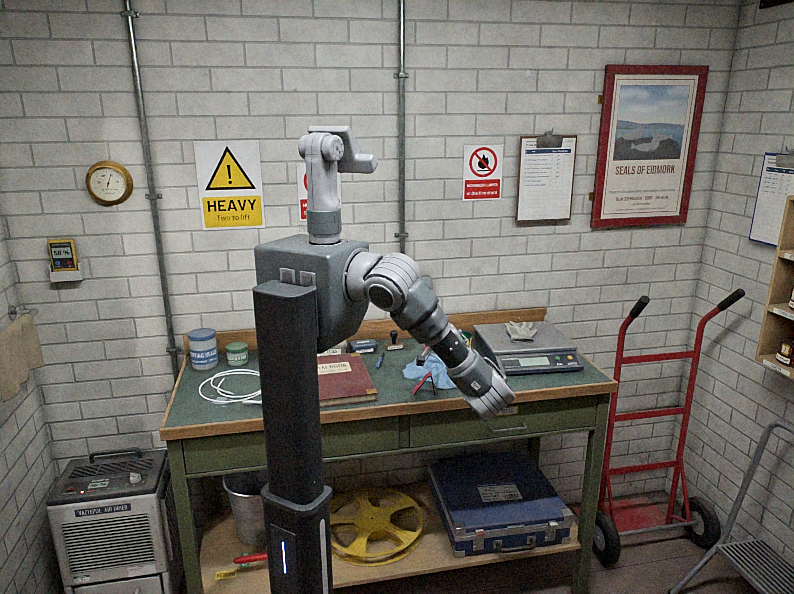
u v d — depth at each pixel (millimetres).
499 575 2245
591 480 1966
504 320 2286
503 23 1968
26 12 1690
